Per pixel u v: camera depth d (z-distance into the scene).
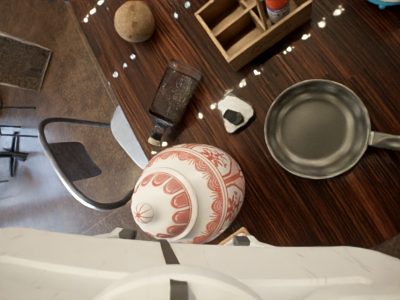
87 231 2.039
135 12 0.561
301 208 0.487
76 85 2.120
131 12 0.559
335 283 0.079
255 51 0.501
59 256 0.083
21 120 2.548
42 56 2.258
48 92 2.315
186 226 0.325
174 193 0.312
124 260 0.087
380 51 0.425
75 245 0.096
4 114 2.749
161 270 0.056
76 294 0.060
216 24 0.565
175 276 0.053
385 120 0.422
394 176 0.414
